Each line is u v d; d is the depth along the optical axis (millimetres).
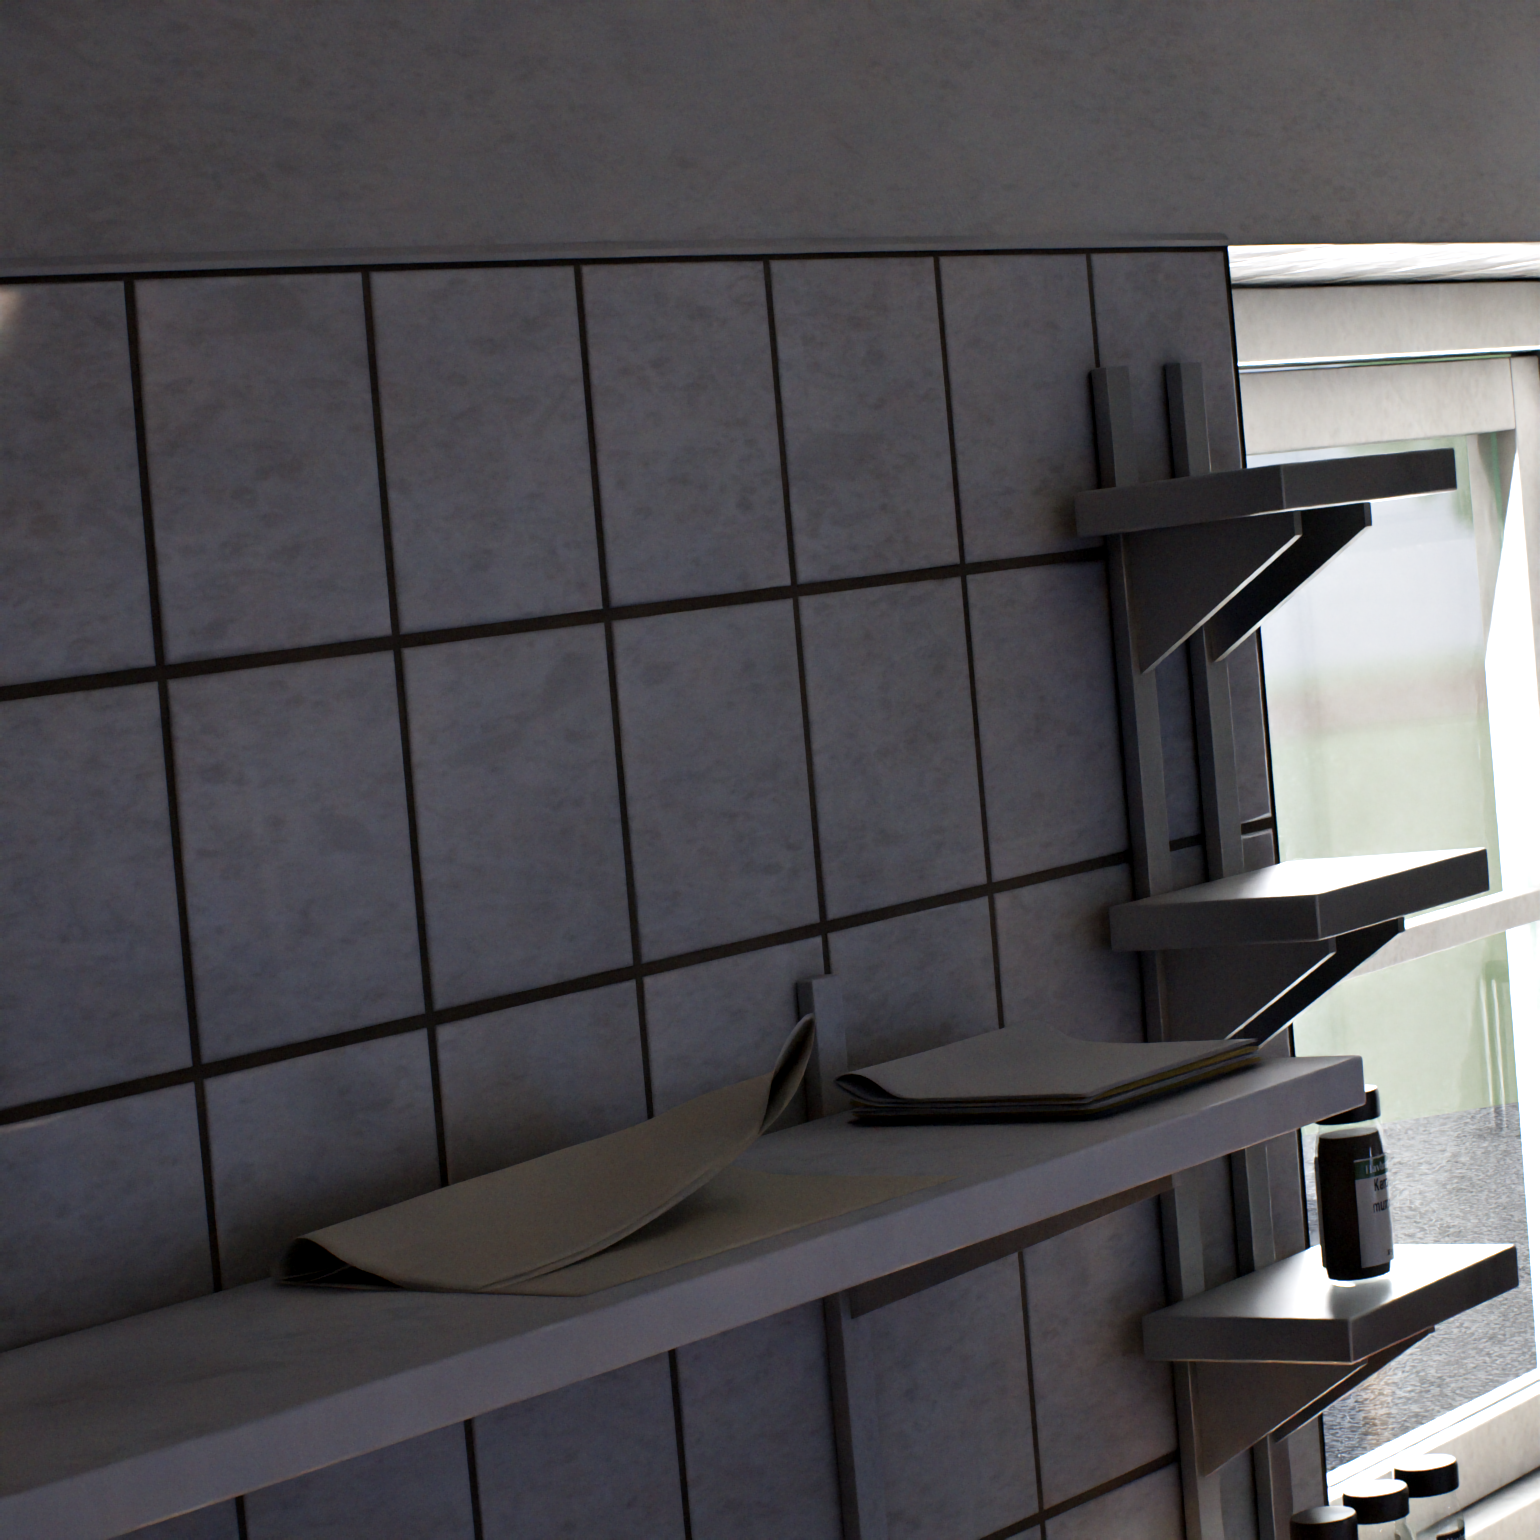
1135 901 2301
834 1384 2092
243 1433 1428
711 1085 2032
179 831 1762
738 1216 1771
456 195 1922
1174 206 2412
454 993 1891
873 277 2172
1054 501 2293
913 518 2188
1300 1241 2459
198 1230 1756
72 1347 1639
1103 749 2319
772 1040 2072
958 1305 2184
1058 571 2293
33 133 1715
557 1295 1623
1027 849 2255
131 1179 1727
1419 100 2654
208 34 1799
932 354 2210
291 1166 1802
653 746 2011
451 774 1897
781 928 2083
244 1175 1779
